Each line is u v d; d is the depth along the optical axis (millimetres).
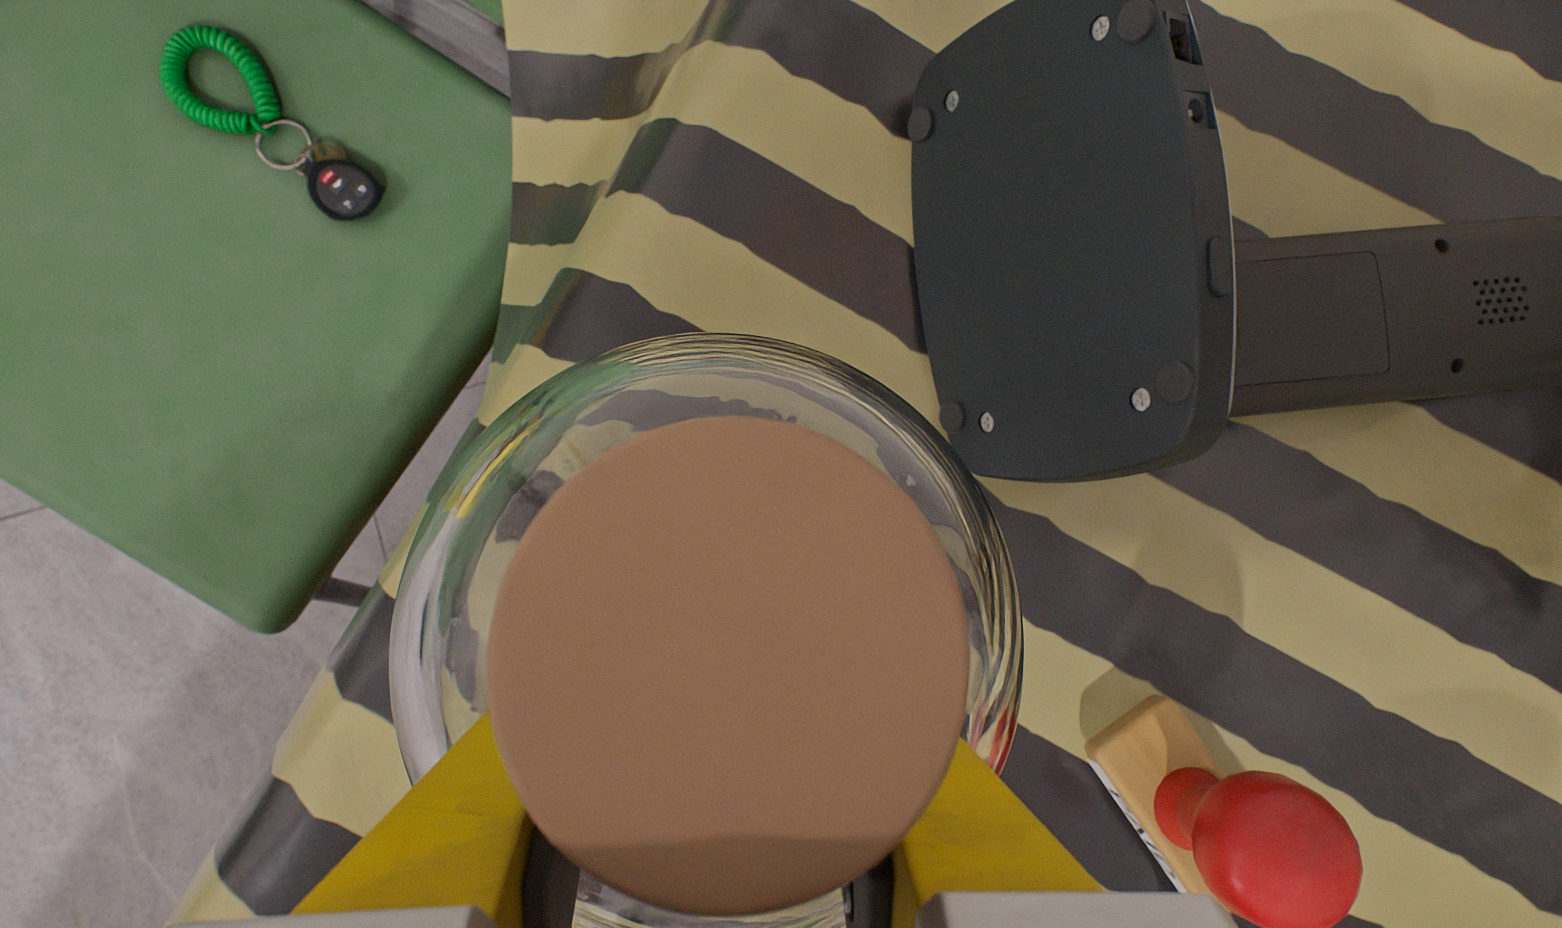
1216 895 273
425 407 777
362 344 776
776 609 72
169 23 796
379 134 794
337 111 795
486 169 796
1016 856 84
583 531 72
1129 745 319
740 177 348
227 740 1202
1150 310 281
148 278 774
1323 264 323
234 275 777
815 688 71
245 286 776
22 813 1184
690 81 363
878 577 73
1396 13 371
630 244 347
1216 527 347
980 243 325
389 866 82
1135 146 283
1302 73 367
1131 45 283
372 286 781
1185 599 344
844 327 348
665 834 69
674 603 71
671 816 69
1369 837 338
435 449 1250
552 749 69
